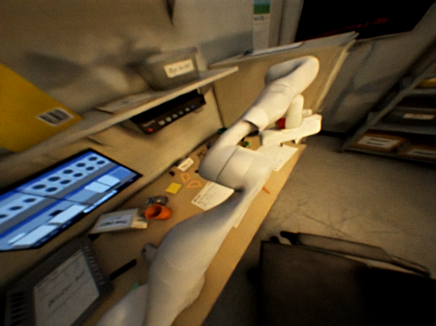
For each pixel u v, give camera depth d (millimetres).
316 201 1155
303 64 228
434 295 351
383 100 1188
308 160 1520
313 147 1663
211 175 174
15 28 303
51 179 418
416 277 393
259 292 557
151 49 517
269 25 1018
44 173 400
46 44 342
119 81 488
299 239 504
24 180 377
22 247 441
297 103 311
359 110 1353
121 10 413
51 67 364
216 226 170
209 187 706
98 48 412
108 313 207
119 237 591
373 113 1264
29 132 282
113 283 465
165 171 882
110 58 443
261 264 621
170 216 621
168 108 481
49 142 278
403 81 957
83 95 434
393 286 432
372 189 1141
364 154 1434
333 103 1422
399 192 1082
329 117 1566
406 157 1198
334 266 565
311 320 475
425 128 998
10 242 413
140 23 459
